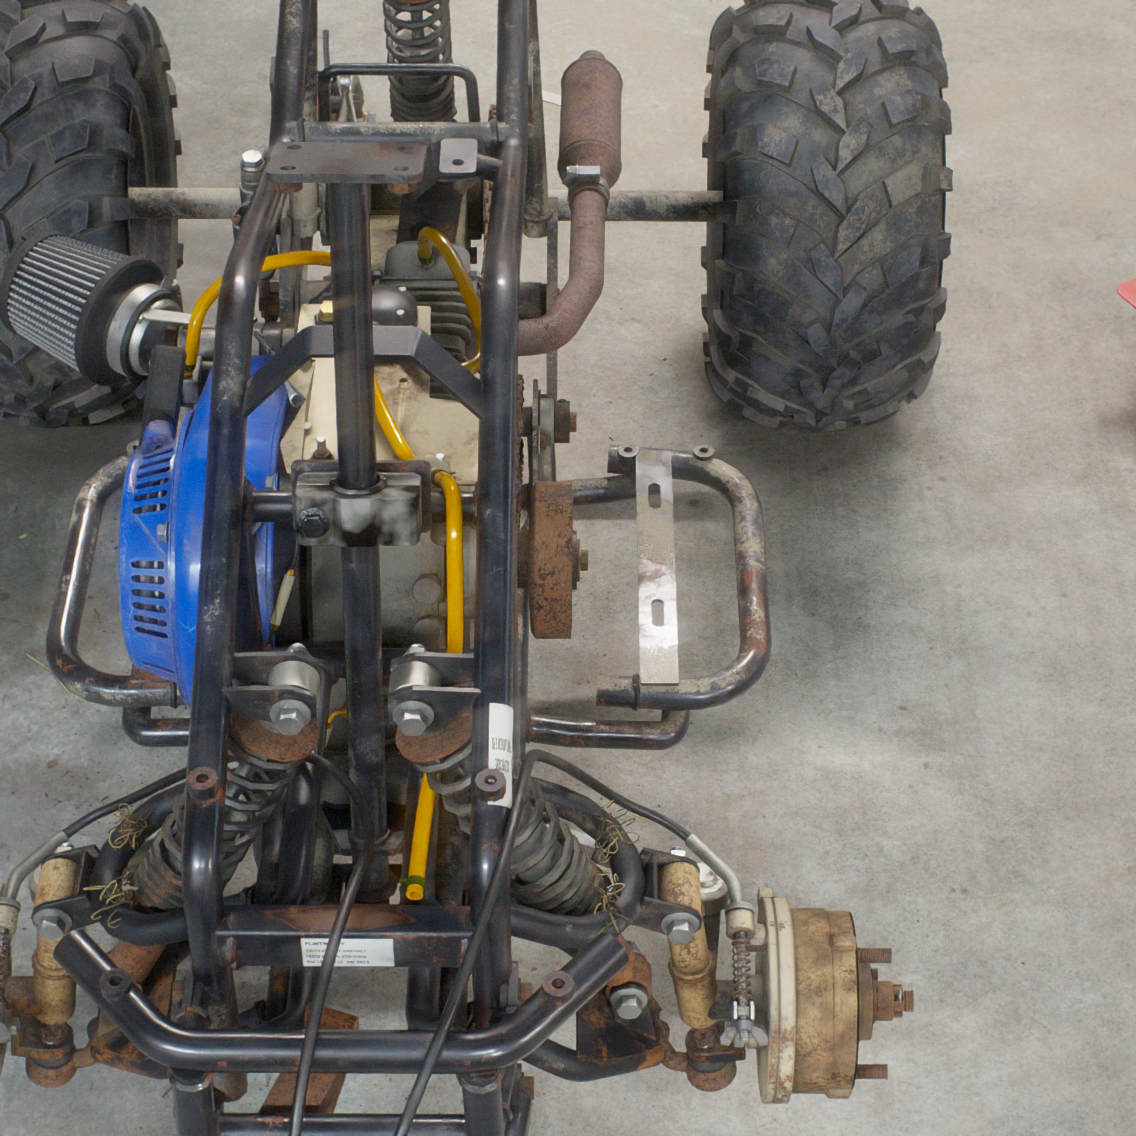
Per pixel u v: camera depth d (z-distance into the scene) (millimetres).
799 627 2211
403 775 1626
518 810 1448
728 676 1943
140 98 2338
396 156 1432
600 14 2890
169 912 1547
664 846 2039
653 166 2685
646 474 2101
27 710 2140
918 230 2141
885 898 2003
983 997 1937
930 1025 1918
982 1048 1904
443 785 1517
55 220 2123
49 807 2066
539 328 1822
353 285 1449
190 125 2735
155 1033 1376
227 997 1496
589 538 2289
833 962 1627
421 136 1827
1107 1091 1877
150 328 1884
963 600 2235
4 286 1908
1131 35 2863
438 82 2082
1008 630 2209
